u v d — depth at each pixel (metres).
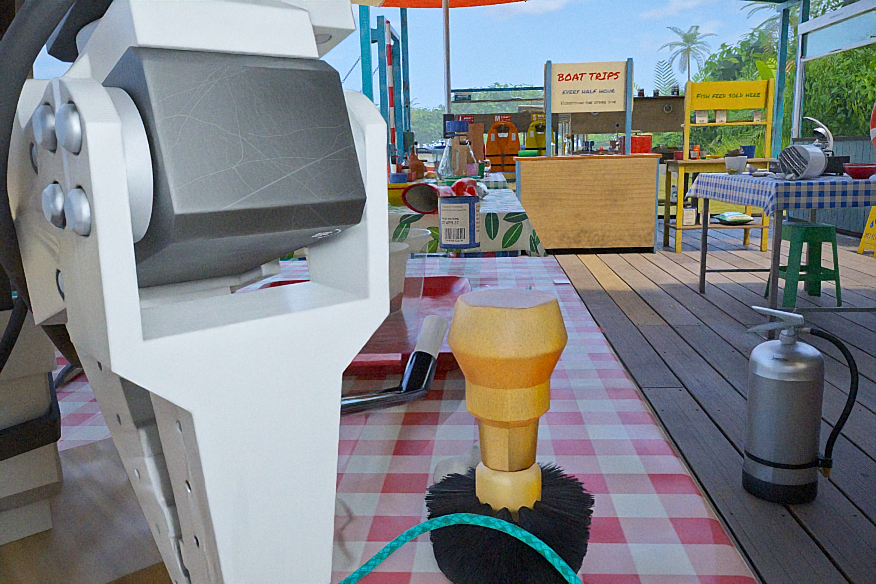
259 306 0.108
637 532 0.353
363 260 0.113
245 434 0.103
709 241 6.917
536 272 1.090
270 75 0.097
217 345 0.097
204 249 0.098
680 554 0.333
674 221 8.763
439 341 0.574
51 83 0.089
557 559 0.272
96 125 0.083
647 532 0.352
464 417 0.509
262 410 0.104
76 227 0.086
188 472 0.104
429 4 5.452
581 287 4.832
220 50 0.096
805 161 3.348
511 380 0.287
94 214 0.085
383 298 0.115
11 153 0.124
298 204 0.097
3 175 0.119
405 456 0.447
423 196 2.132
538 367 0.287
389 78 6.833
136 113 0.088
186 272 0.118
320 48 0.135
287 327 0.104
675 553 0.334
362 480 0.416
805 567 1.601
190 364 0.095
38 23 0.101
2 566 0.309
